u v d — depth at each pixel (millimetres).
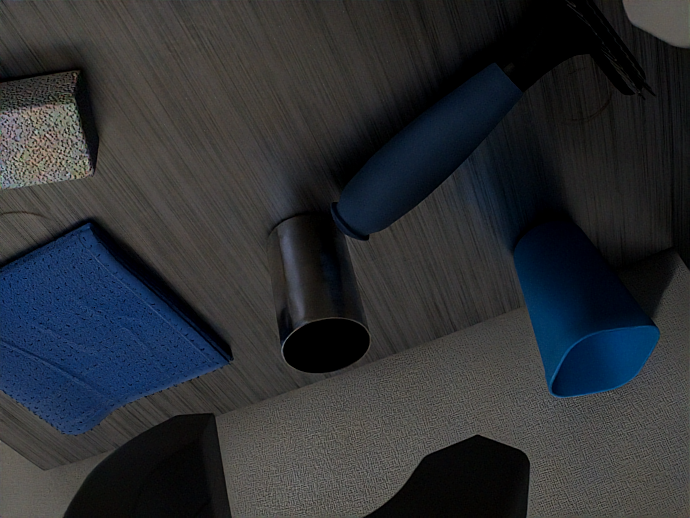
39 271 404
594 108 399
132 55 331
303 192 409
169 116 359
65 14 309
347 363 399
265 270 448
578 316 392
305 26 336
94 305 428
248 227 421
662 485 410
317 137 384
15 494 585
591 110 399
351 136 387
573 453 447
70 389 474
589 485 429
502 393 493
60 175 335
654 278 504
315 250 399
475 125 359
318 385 553
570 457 446
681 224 466
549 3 331
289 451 524
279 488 507
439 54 359
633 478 420
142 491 163
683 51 353
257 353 504
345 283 388
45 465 569
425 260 465
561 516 423
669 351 465
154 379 489
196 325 461
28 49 317
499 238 463
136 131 361
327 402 540
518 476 171
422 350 540
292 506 494
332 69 355
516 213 449
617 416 451
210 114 362
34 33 312
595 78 384
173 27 324
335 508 482
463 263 474
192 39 331
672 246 501
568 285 410
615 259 499
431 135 363
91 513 153
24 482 591
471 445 187
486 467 173
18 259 404
